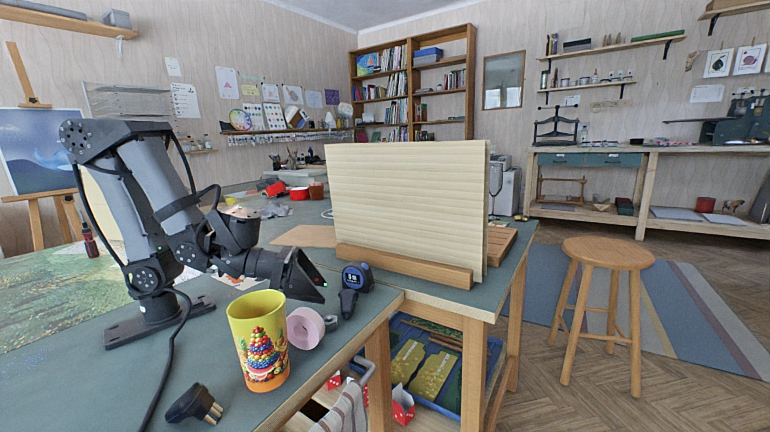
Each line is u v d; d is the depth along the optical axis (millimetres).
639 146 2795
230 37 3064
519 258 839
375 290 710
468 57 3612
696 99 2856
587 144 3160
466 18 3787
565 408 1227
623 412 1198
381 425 752
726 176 2867
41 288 804
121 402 438
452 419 986
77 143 502
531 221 1148
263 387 441
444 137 4299
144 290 574
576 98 3361
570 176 3565
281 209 1428
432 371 1170
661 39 2743
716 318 1709
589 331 1656
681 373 1365
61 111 1841
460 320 697
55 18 1912
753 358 1419
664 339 1568
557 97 3456
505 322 1778
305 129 3860
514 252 880
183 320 564
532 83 3559
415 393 1076
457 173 655
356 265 692
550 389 1318
